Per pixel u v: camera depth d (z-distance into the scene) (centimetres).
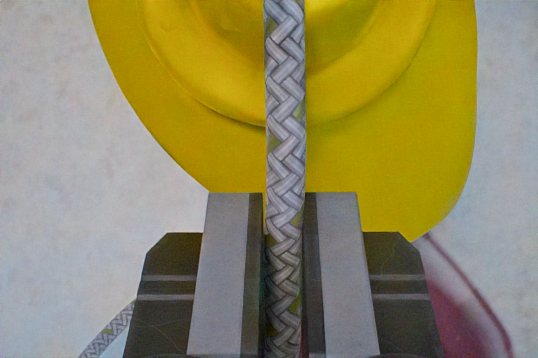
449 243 31.4
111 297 31.4
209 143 15.9
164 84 15.5
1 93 31.1
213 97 14.0
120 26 15.8
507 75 31.2
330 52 13.6
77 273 31.3
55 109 31.1
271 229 12.5
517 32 31.1
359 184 16.6
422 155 16.8
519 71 31.2
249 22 12.3
